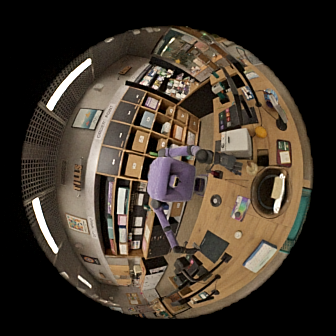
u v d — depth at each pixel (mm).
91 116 1211
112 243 1421
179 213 2037
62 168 1005
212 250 443
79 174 1187
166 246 1950
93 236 1083
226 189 522
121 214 1579
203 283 294
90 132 1291
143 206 1991
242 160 438
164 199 718
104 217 1559
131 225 1878
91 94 1030
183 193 827
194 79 1937
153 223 1795
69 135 1012
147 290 1632
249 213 327
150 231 1659
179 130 1867
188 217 1940
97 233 1148
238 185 444
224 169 564
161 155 832
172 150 771
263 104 211
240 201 389
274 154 224
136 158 1452
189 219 1893
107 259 1519
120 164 1321
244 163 423
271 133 224
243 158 429
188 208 2020
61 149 941
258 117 290
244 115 392
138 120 1726
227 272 229
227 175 534
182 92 1816
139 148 1488
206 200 660
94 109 1195
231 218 428
